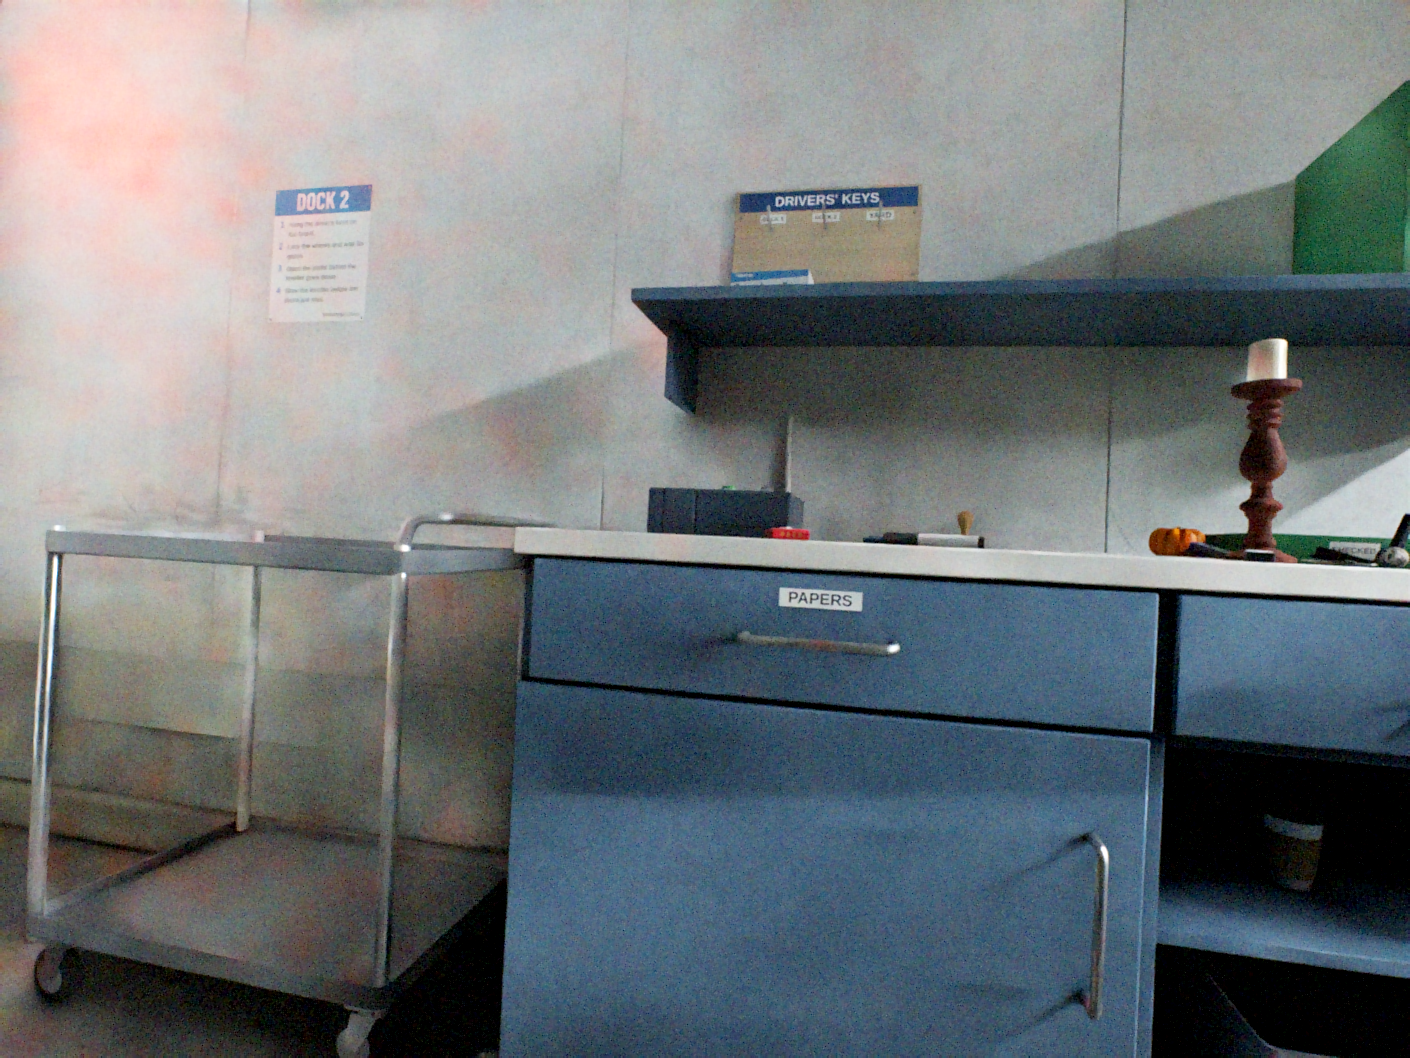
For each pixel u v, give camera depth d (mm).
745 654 832
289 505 1764
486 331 1666
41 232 1944
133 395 1868
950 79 1470
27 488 1933
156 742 1829
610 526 1595
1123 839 748
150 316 1863
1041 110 1433
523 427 1642
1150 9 1397
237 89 1824
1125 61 1404
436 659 1673
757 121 1549
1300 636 719
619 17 1619
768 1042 816
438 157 1703
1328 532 1317
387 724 1065
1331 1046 1098
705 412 1558
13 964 1302
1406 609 702
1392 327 1202
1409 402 1295
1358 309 1128
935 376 1463
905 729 794
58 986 1204
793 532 894
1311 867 870
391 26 1737
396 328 1715
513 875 883
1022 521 1424
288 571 1760
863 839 801
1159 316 1208
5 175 1976
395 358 1713
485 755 1636
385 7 1742
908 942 788
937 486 1458
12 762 1923
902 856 792
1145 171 1392
